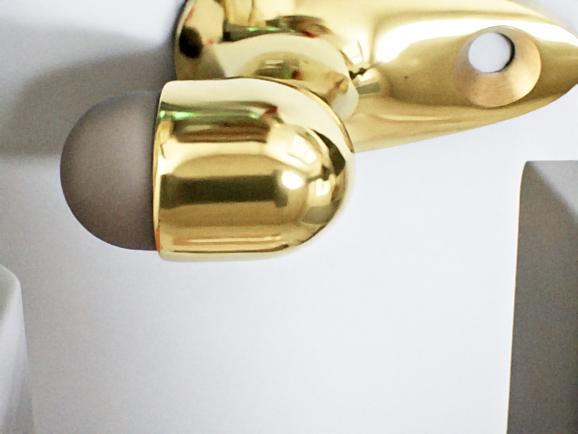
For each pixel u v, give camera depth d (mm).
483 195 250
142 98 197
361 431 269
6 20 239
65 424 269
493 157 248
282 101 195
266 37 227
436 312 259
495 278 256
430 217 252
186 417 268
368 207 251
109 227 195
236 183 190
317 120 195
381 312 259
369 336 261
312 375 264
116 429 269
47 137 247
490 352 262
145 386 265
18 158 248
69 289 258
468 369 264
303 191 192
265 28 228
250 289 257
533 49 234
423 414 267
